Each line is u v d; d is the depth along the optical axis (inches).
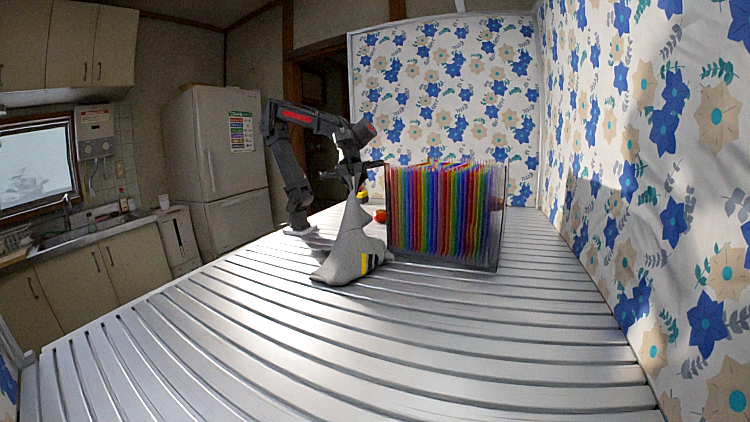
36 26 15.86
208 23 71.05
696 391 3.55
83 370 7.42
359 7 59.51
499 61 35.70
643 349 7.99
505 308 15.76
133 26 38.87
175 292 17.88
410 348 13.00
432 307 16.60
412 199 22.81
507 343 12.37
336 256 21.50
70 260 30.10
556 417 7.18
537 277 18.81
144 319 13.73
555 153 30.16
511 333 13.10
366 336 14.16
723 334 3.26
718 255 4.28
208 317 15.20
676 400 4.36
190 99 54.25
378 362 12.11
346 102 109.58
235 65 82.96
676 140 6.96
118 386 7.61
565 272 19.06
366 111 47.51
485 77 37.46
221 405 8.65
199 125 55.35
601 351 9.82
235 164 68.13
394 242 24.74
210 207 61.37
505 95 37.00
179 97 56.57
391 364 11.93
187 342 12.42
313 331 14.61
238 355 12.10
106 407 6.10
